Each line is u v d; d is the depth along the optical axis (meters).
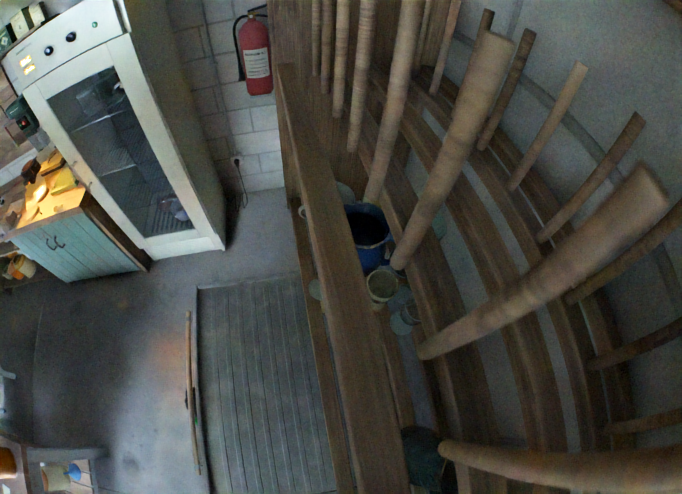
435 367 0.132
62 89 0.657
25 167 1.191
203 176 1.560
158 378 1.499
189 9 0.917
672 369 0.051
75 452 0.929
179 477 1.186
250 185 2.176
